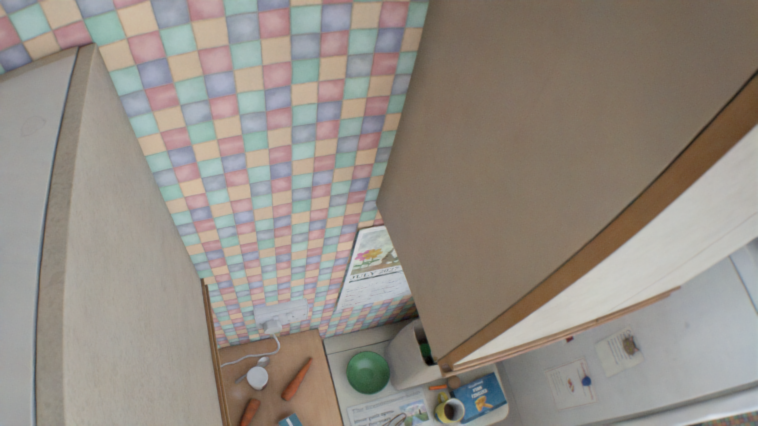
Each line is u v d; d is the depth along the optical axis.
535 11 0.193
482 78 0.285
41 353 0.180
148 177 0.459
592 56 0.163
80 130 0.248
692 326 0.495
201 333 0.651
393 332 1.374
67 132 0.248
